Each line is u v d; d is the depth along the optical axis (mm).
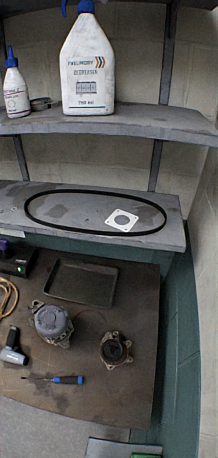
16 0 271
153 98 515
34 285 911
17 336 723
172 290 855
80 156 687
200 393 361
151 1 317
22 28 411
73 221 603
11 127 382
